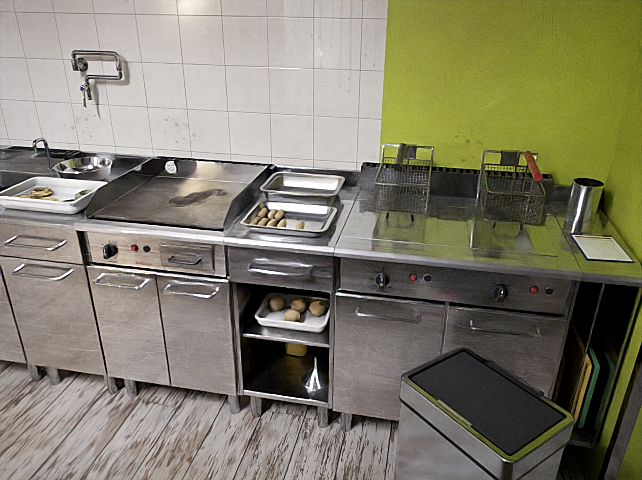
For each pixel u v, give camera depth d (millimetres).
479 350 1921
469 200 2290
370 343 2004
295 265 1930
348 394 2128
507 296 1837
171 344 2209
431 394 1587
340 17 2189
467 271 1828
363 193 2358
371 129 2355
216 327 2123
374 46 2209
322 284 1940
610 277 1693
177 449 2202
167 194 2330
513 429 1459
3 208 2159
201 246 2007
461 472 1522
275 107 2402
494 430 1455
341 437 2270
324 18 2203
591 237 1944
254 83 2376
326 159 2454
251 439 2255
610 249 1854
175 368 2260
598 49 2048
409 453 1712
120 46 2431
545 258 1794
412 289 1900
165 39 2375
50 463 2132
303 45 2265
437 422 1545
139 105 2532
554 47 2076
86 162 2566
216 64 2375
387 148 2375
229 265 1989
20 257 2191
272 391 2266
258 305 2365
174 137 2564
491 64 2147
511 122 2223
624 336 1810
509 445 1408
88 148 2686
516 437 1433
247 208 2183
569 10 2015
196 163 2488
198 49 2364
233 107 2442
